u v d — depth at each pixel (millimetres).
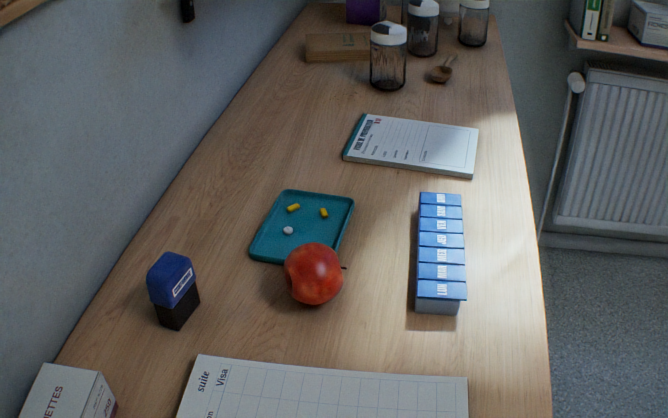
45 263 580
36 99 536
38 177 556
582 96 1609
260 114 1063
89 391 490
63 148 597
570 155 1725
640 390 1487
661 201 1739
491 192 847
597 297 1824
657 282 1859
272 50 1331
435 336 624
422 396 541
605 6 1342
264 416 526
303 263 629
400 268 718
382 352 609
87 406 476
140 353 608
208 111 1018
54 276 599
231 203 837
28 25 502
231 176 895
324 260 633
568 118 1747
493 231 772
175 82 868
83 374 507
